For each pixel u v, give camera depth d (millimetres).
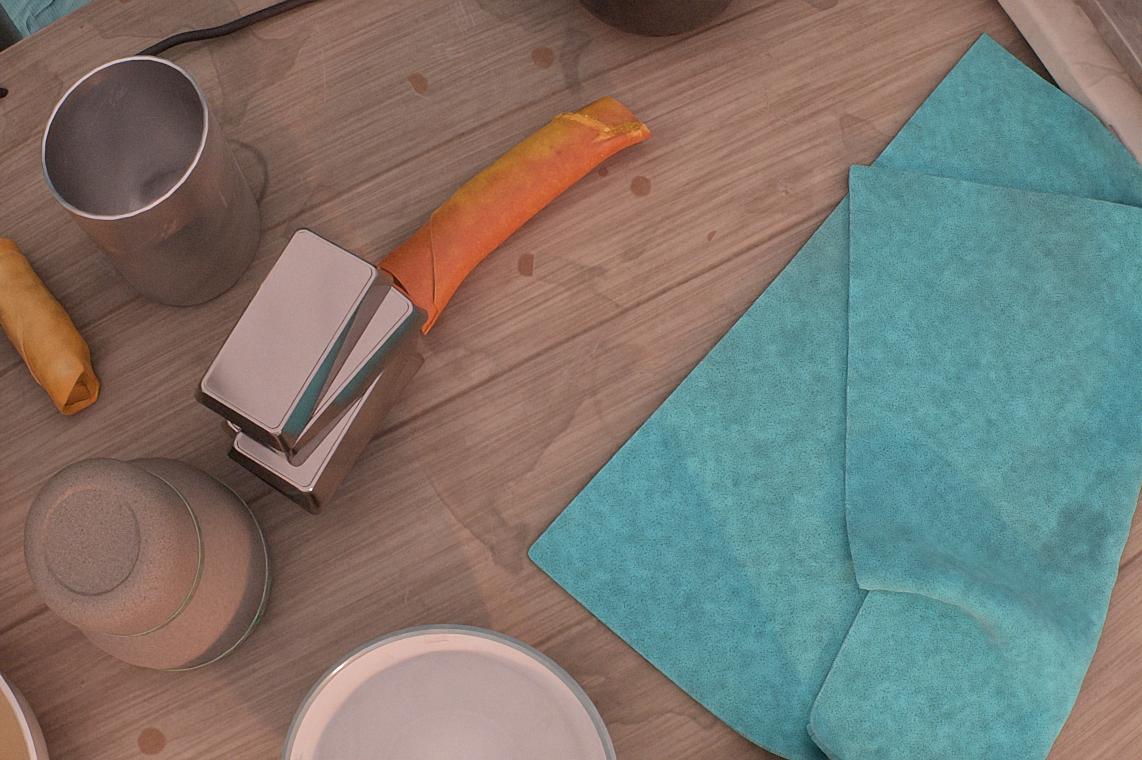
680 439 530
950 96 588
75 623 381
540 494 523
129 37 572
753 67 587
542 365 539
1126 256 565
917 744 498
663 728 500
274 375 435
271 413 431
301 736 435
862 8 602
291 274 445
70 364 497
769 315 548
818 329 548
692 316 549
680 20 550
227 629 450
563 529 517
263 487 516
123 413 521
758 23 594
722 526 522
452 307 543
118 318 532
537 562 513
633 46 585
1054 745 505
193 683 491
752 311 548
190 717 487
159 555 385
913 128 581
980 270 560
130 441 517
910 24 601
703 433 532
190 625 430
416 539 515
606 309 548
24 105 559
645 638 507
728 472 528
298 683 495
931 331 550
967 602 496
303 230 450
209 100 564
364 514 516
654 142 571
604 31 587
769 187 569
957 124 584
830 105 584
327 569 509
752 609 513
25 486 508
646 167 568
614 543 517
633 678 505
